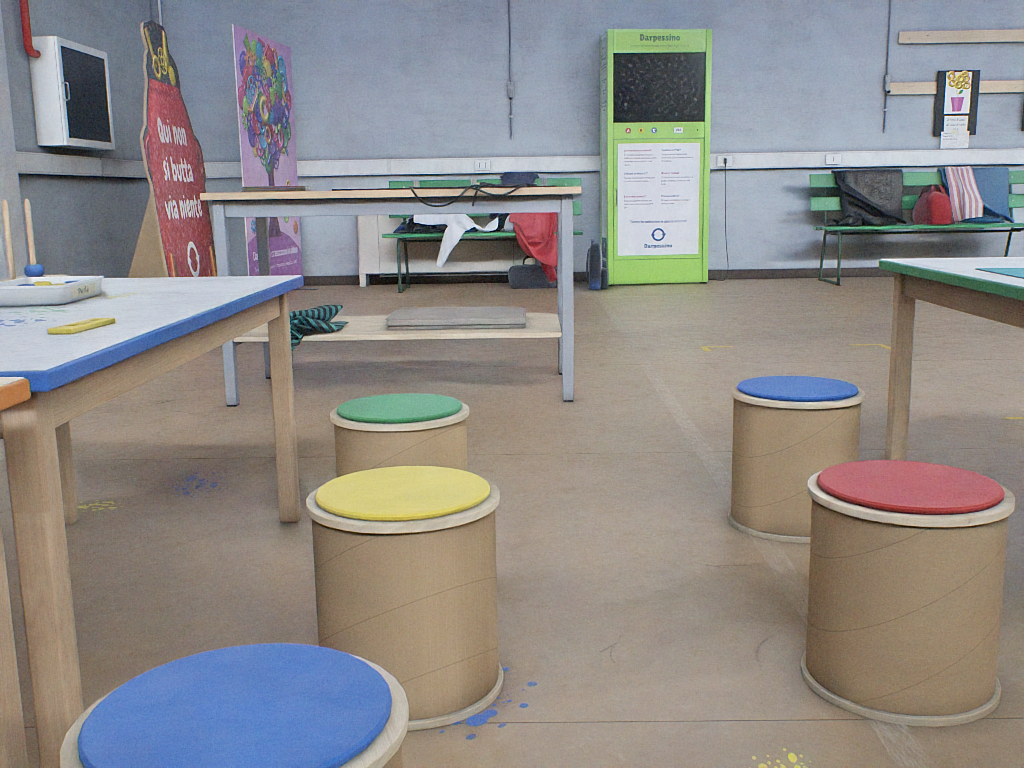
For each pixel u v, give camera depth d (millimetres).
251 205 3524
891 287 7512
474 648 1460
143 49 7921
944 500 1405
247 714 857
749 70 8116
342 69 8152
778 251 8372
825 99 8149
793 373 4112
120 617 1829
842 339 5003
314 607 1859
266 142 7394
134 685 911
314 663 948
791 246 8364
